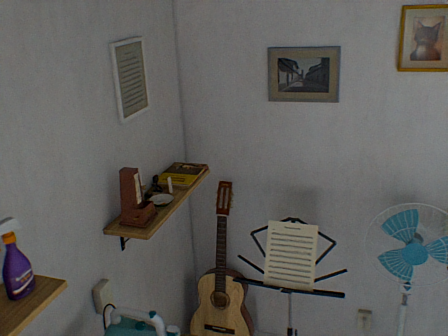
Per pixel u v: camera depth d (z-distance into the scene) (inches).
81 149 62.77
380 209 88.40
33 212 54.42
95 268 67.96
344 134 85.51
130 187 67.92
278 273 76.18
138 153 78.39
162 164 87.80
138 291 81.65
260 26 83.48
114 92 69.83
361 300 96.97
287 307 103.95
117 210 72.97
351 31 78.69
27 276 47.58
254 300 106.32
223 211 95.16
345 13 77.97
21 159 51.95
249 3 82.66
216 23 85.96
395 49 77.40
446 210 84.26
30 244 54.25
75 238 62.75
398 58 77.15
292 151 90.11
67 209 60.66
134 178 67.81
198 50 89.04
